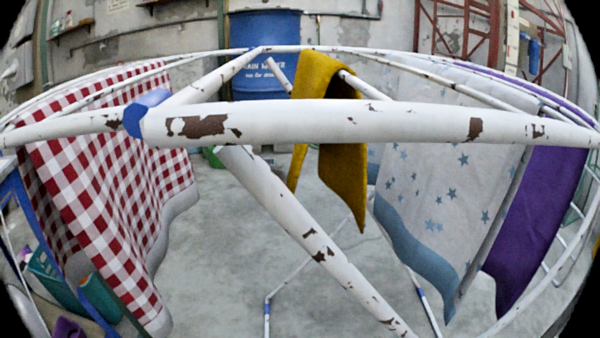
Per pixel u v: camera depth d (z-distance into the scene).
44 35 0.306
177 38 2.171
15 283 0.664
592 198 1.019
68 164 0.202
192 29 2.147
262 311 0.921
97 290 0.674
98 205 0.238
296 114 0.084
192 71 1.756
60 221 0.255
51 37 1.788
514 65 1.192
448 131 0.087
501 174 0.224
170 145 0.086
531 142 0.093
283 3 2.102
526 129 0.089
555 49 1.349
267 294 0.996
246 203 1.569
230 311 0.912
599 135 0.099
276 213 0.141
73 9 1.799
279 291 1.012
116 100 0.315
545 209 0.282
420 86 0.379
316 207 1.536
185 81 1.785
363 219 0.273
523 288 0.326
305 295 0.993
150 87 0.425
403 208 0.397
